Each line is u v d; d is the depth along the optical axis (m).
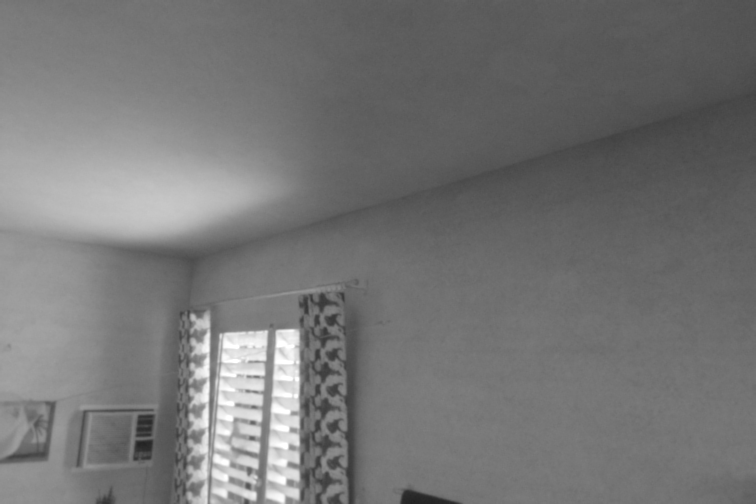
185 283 4.603
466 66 1.595
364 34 1.459
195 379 3.895
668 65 1.556
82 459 3.915
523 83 1.678
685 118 1.829
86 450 3.906
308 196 2.861
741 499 1.559
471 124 1.967
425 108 1.859
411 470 2.498
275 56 1.576
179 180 2.677
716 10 1.318
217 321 4.170
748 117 1.690
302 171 2.497
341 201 2.928
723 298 1.668
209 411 4.050
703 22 1.364
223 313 4.116
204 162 2.426
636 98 1.746
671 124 1.861
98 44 1.546
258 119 1.984
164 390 4.394
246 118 1.979
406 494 2.356
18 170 2.610
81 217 3.436
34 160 2.470
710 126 1.768
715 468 1.618
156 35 1.494
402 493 2.376
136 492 4.178
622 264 1.915
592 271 1.993
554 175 2.170
